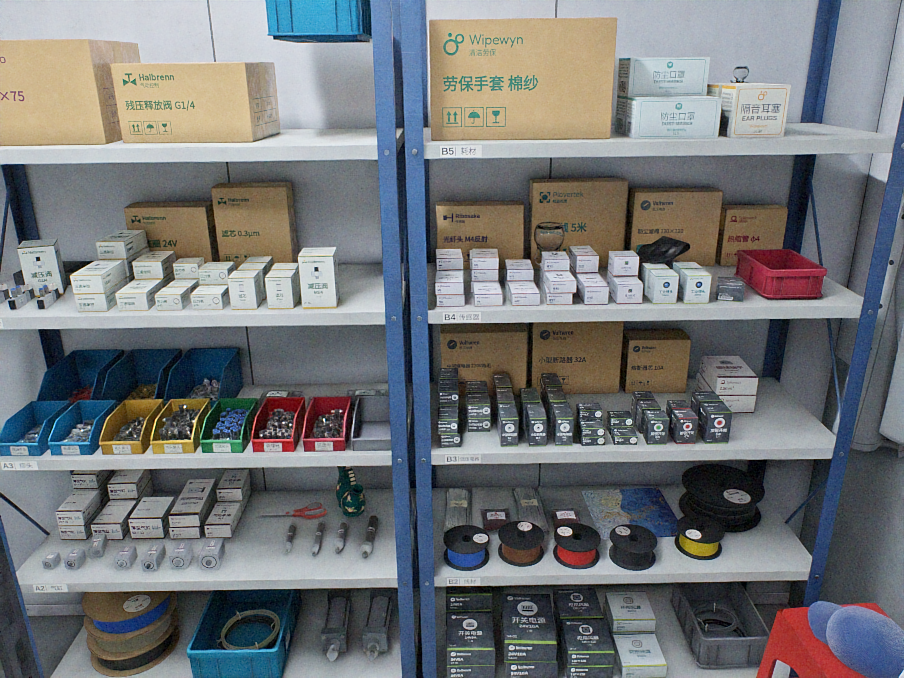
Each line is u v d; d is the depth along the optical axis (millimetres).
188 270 1824
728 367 2046
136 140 1642
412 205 1604
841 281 2151
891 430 1830
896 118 1913
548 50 1554
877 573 2027
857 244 2103
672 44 1915
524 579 1969
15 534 2432
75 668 2194
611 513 2228
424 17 1880
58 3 1865
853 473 2141
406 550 1927
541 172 2029
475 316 1701
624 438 1853
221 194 1931
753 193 2056
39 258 1804
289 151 1564
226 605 2427
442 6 1877
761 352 2228
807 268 1800
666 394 2140
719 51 1923
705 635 2277
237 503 2224
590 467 2365
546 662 2108
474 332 2077
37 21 1879
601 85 1576
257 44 1904
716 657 2151
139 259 1819
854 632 1717
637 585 2514
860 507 2107
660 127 1604
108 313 1705
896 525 1938
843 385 2188
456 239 2004
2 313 1714
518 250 2017
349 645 2268
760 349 2225
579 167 2025
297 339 2197
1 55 1552
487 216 1983
